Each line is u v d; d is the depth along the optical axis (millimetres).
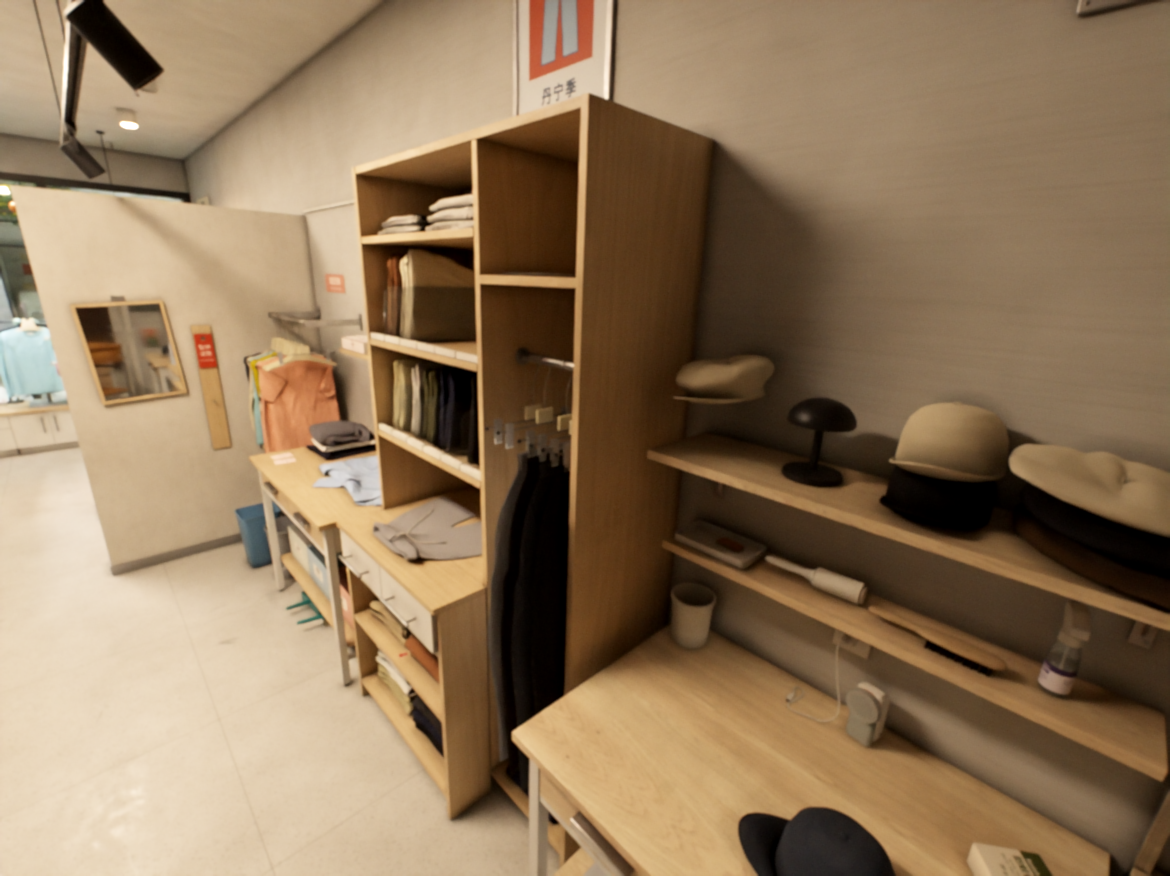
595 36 1523
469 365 1526
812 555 1339
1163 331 840
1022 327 963
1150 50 798
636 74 1455
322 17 2480
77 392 2926
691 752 1192
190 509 3433
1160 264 829
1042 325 943
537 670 1408
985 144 954
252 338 3446
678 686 1386
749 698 1354
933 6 971
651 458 1318
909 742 1239
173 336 3160
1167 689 912
